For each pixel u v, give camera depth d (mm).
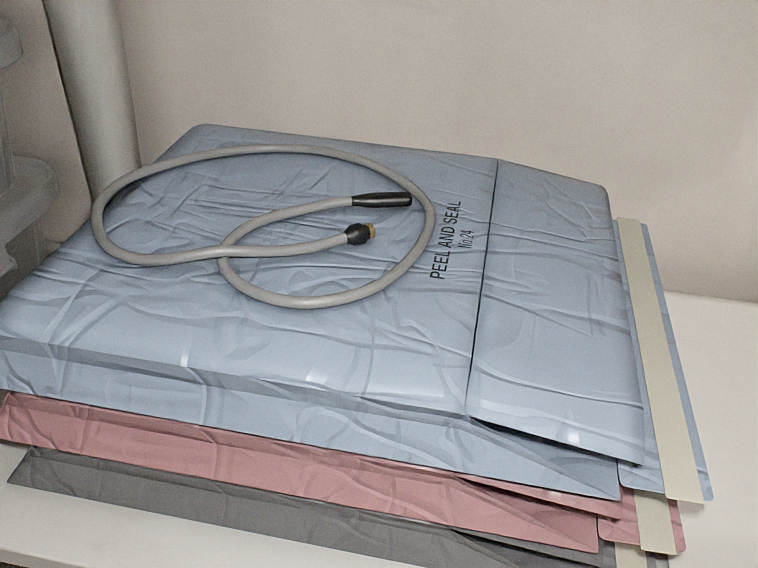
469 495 409
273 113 745
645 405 433
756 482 506
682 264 750
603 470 390
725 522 476
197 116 765
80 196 858
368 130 735
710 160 682
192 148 600
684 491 378
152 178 550
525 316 430
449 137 722
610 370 403
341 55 696
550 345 413
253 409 397
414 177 574
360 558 455
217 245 444
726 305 689
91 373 408
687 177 696
